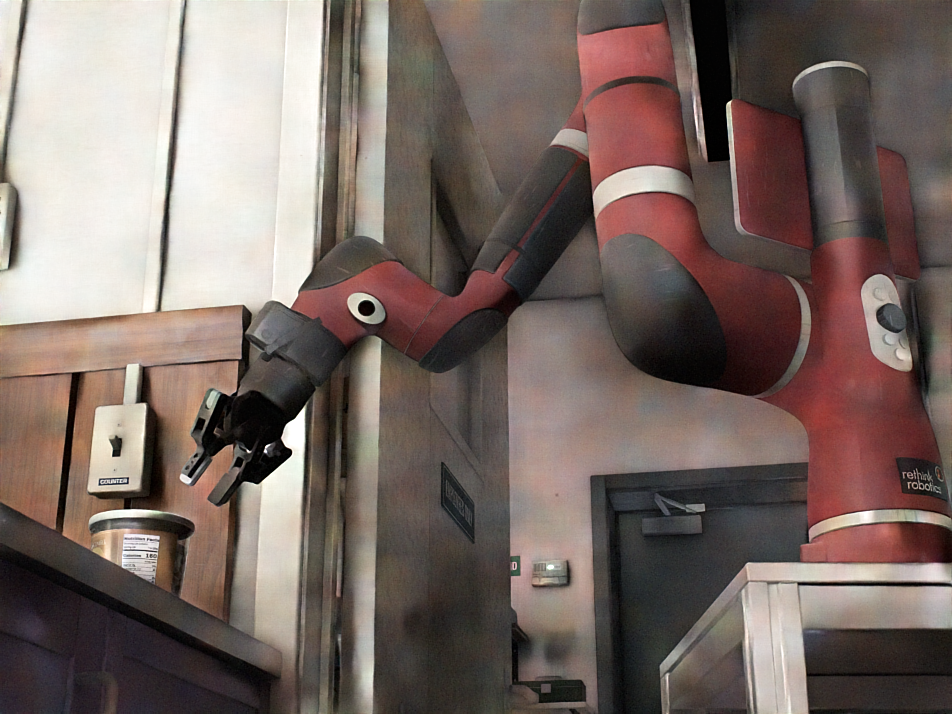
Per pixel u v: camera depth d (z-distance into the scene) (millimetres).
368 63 2179
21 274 2002
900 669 1531
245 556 1783
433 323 1639
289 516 1772
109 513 1554
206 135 2029
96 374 1894
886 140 4514
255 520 1798
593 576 5205
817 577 1140
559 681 4847
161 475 1821
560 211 1692
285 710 1683
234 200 1979
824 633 1140
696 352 1419
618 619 5342
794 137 1556
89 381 1893
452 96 2665
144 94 2076
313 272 1656
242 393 1607
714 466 5269
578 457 5382
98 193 2028
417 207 2298
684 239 1443
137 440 1797
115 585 1275
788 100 4292
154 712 1372
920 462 1367
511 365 5572
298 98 2000
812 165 1533
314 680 1751
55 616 1186
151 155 2034
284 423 1653
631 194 1470
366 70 2175
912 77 4179
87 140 2065
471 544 2511
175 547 1566
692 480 5247
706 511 5474
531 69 4128
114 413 1817
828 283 1475
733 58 3995
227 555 1766
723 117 4245
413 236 2253
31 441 1875
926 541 1333
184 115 2049
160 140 2023
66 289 1979
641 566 5444
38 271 1999
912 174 4719
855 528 1348
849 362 1430
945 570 1146
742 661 1258
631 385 5447
